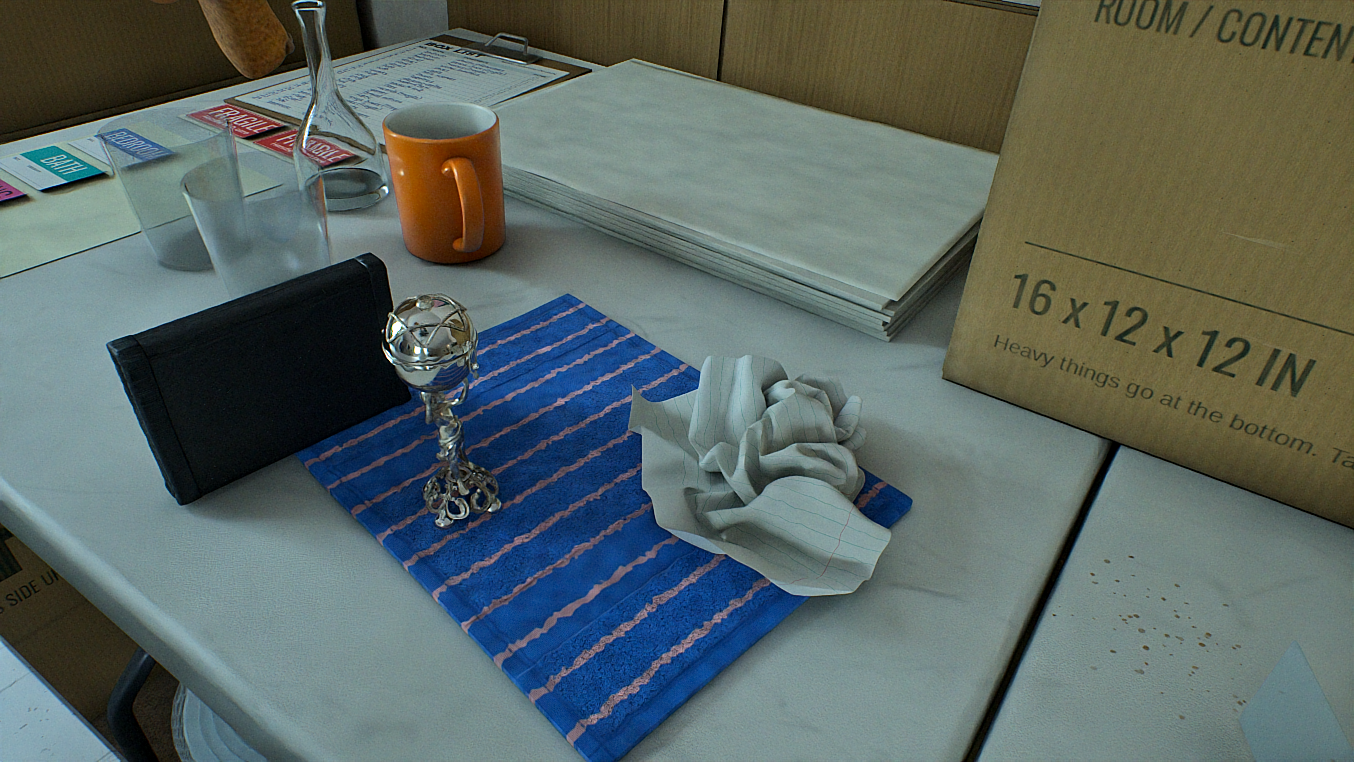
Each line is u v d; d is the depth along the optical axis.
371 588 0.403
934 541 0.441
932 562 0.429
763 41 0.991
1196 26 0.394
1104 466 0.986
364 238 0.676
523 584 0.403
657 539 0.428
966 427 0.516
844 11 0.925
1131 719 0.364
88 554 0.415
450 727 0.349
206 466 0.435
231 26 0.261
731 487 0.458
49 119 1.067
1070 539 0.733
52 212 0.687
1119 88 0.422
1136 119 0.424
